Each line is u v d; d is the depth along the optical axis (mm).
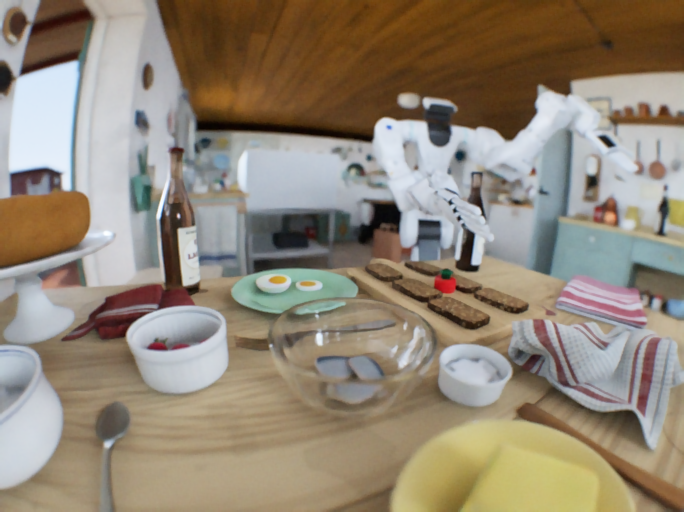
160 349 215
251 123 4043
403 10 1180
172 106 1912
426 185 654
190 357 187
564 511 72
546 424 166
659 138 1074
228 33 1384
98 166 985
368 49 1698
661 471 89
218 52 1631
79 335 229
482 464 136
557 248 1633
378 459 154
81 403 148
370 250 4323
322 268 3230
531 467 102
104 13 714
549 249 1939
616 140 1364
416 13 1195
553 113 627
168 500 102
